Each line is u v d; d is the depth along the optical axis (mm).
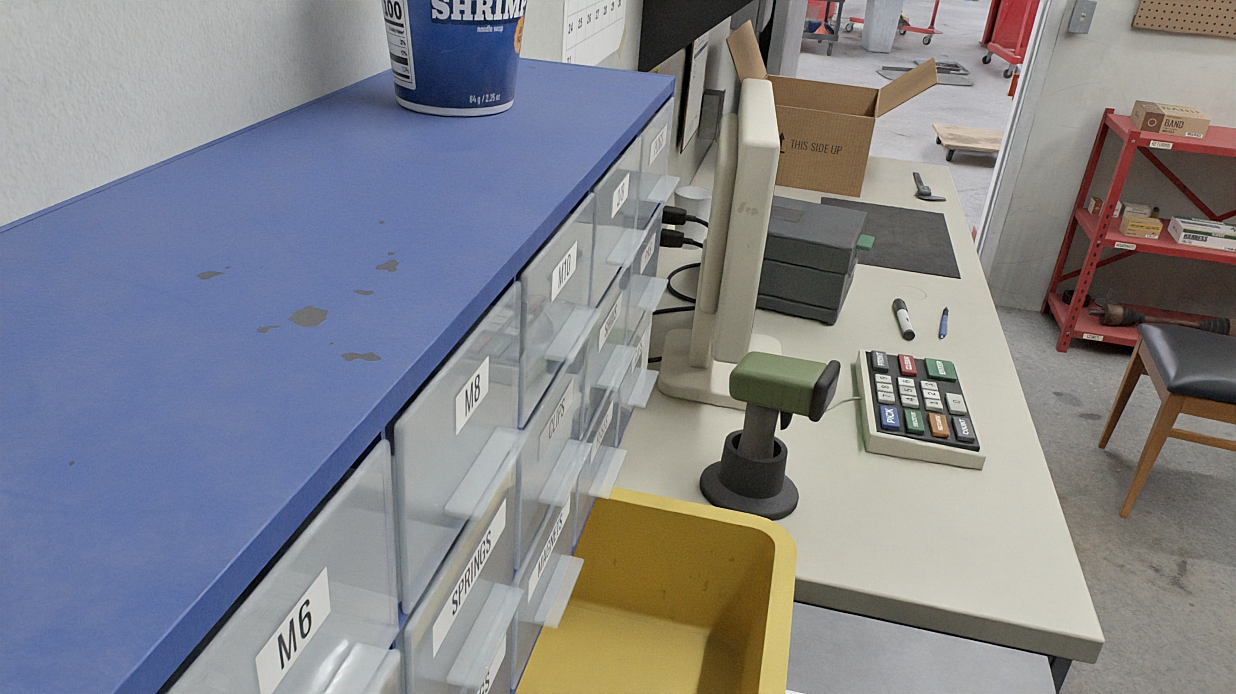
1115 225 3563
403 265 312
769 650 695
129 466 204
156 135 386
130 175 373
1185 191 3630
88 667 155
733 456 1072
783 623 721
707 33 1970
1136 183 3666
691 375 1326
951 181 2374
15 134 317
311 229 335
